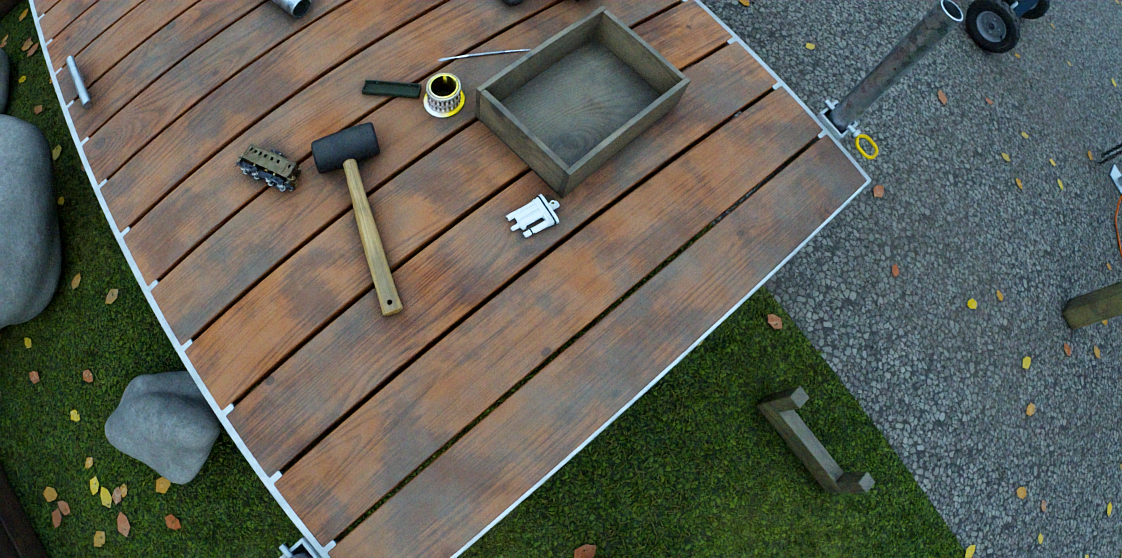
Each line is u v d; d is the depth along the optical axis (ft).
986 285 6.118
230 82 3.184
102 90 2.996
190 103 3.111
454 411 3.110
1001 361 5.975
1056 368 6.167
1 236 3.308
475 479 3.065
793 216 3.692
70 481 4.006
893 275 5.855
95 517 4.011
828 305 5.630
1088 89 7.625
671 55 3.762
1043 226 6.555
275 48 3.278
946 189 6.255
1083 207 6.873
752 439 5.245
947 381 5.765
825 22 6.399
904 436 5.546
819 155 3.828
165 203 2.984
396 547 2.925
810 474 5.288
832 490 5.142
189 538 4.196
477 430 3.113
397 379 3.084
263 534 4.346
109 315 4.356
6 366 4.000
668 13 3.835
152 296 2.887
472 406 3.132
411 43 3.450
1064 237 6.629
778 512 5.168
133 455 3.794
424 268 3.216
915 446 5.551
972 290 6.059
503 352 3.212
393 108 3.347
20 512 3.729
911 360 5.712
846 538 5.243
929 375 5.729
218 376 2.893
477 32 3.544
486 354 3.194
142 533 4.101
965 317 5.963
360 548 2.887
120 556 4.006
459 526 3.006
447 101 3.270
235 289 2.993
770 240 3.626
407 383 3.090
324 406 2.987
